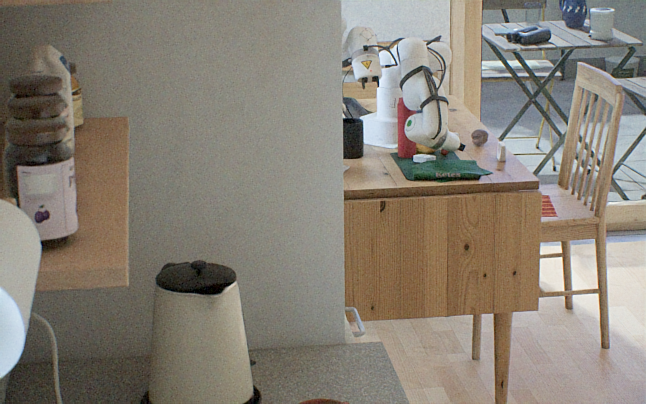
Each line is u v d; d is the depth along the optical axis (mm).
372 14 5428
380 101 4323
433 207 3900
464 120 4629
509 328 4115
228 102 2310
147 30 2263
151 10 2255
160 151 2320
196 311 2061
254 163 2344
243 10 2272
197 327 2065
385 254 3921
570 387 4450
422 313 3983
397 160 4161
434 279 3959
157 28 2264
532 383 4484
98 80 2276
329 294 2423
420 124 3943
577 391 4421
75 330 2388
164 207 2347
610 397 4375
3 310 1195
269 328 2427
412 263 3938
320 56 2307
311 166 2357
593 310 5076
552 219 4586
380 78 3916
